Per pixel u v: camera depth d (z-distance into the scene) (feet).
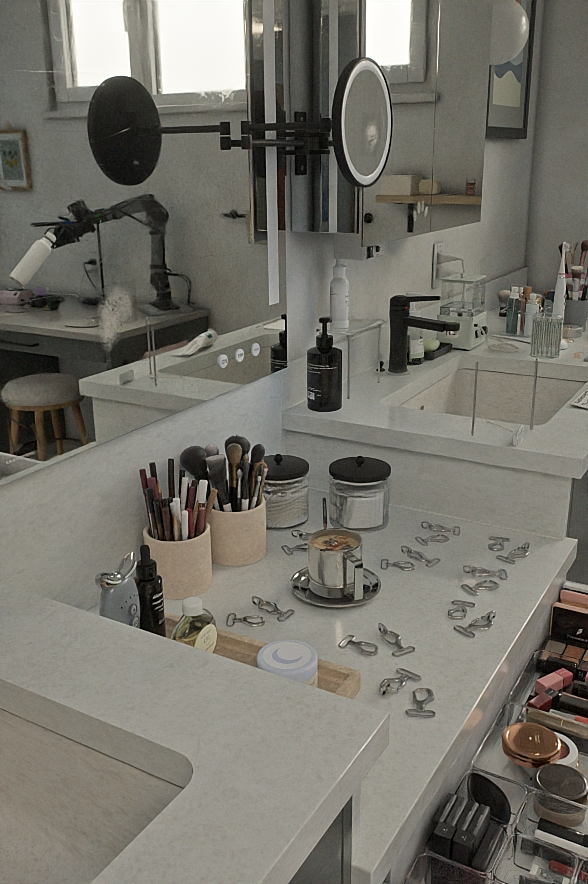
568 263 9.505
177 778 2.343
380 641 3.749
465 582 4.253
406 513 5.077
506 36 6.615
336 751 2.303
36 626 2.938
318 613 3.984
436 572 4.358
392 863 2.702
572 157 9.172
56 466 3.725
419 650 3.677
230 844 1.997
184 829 2.044
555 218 9.439
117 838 2.558
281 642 3.398
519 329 7.402
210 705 2.503
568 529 4.771
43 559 3.744
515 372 6.660
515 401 6.724
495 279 8.802
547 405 6.602
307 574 4.300
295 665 3.244
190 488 4.207
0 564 3.532
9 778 2.774
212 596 4.151
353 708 2.481
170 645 2.813
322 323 5.235
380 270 6.398
